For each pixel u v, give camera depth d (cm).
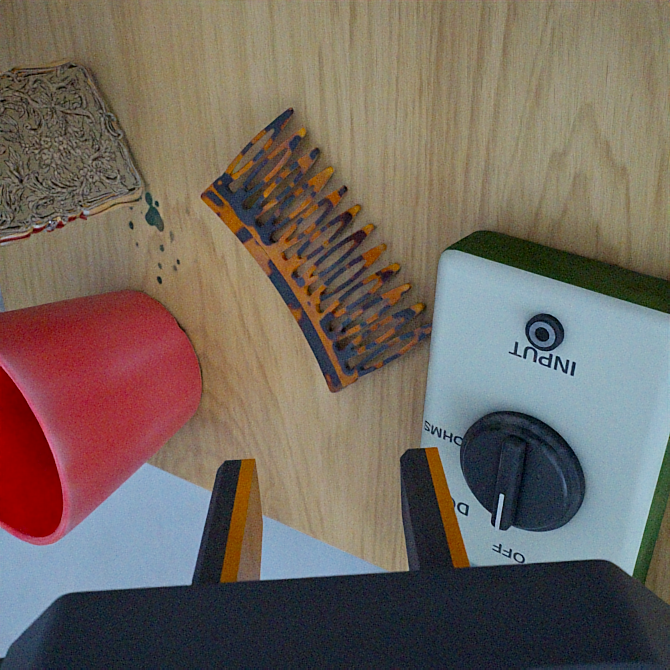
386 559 40.4
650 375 25.6
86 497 37.6
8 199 35.5
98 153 39.0
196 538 75.6
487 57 28.2
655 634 13.4
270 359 40.1
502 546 31.6
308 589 14.2
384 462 38.1
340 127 32.8
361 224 33.9
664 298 25.6
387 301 34.6
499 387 29.0
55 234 46.9
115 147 39.7
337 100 32.4
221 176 36.0
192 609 13.9
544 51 27.0
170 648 13.2
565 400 27.7
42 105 37.6
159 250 42.0
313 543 90.8
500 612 13.5
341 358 36.1
